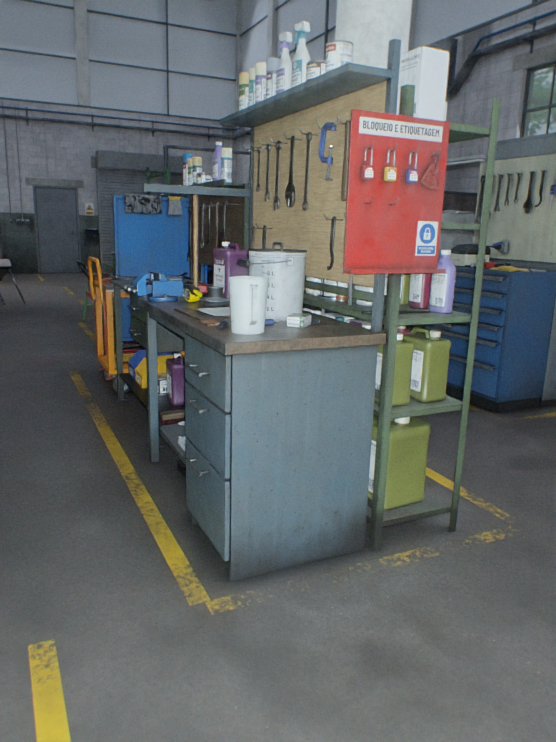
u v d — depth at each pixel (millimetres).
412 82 2105
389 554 2345
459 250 4607
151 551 2320
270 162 2877
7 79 13737
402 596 2076
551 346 4317
